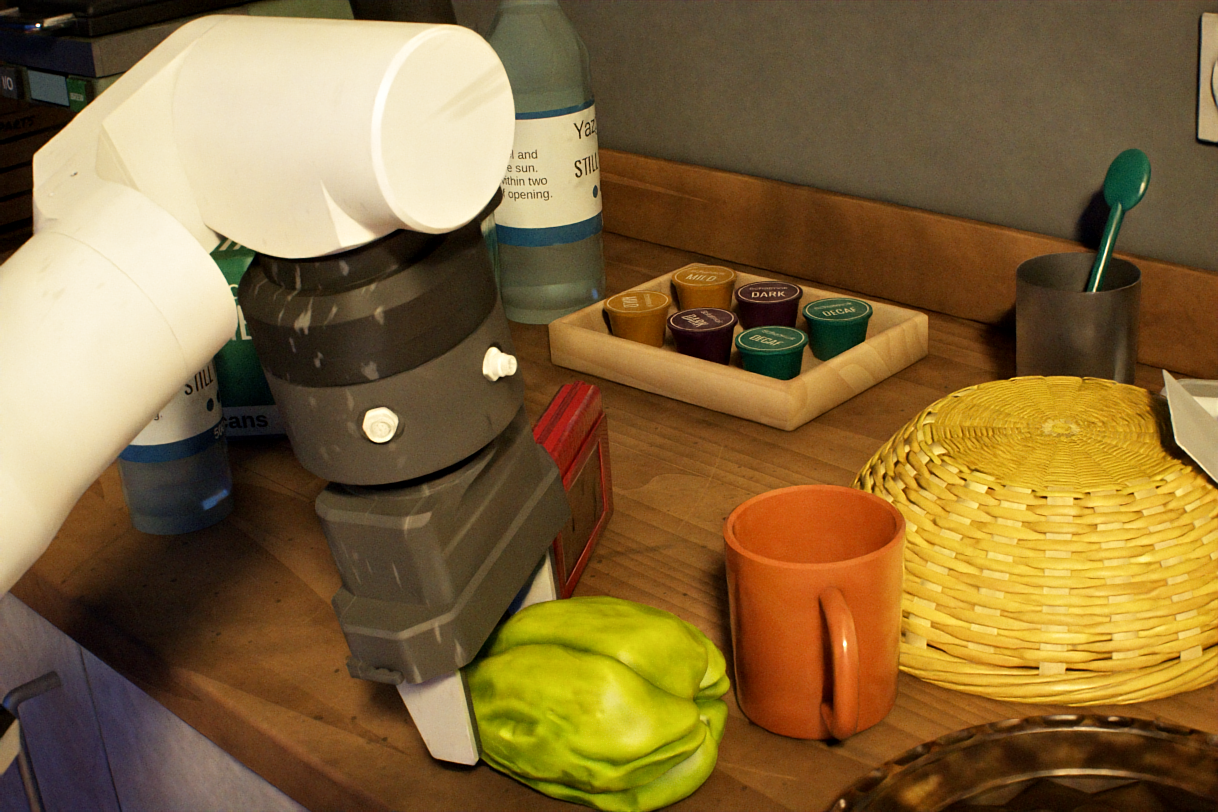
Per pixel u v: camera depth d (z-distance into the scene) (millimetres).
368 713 749
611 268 1308
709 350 1068
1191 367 1035
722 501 924
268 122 523
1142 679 711
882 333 1058
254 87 527
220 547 910
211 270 493
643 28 1304
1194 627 716
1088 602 715
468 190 533
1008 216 1116
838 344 1070
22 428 449
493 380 590
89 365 465
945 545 745
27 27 1098
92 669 931
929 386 1052
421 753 718
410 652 607
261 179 536
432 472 585
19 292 466
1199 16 965
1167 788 625
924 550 751
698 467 966
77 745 997
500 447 631
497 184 543
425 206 518
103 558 906
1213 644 724
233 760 824
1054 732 652
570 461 829
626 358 1075
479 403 585
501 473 636
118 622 839
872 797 624
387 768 709
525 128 1143
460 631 612
